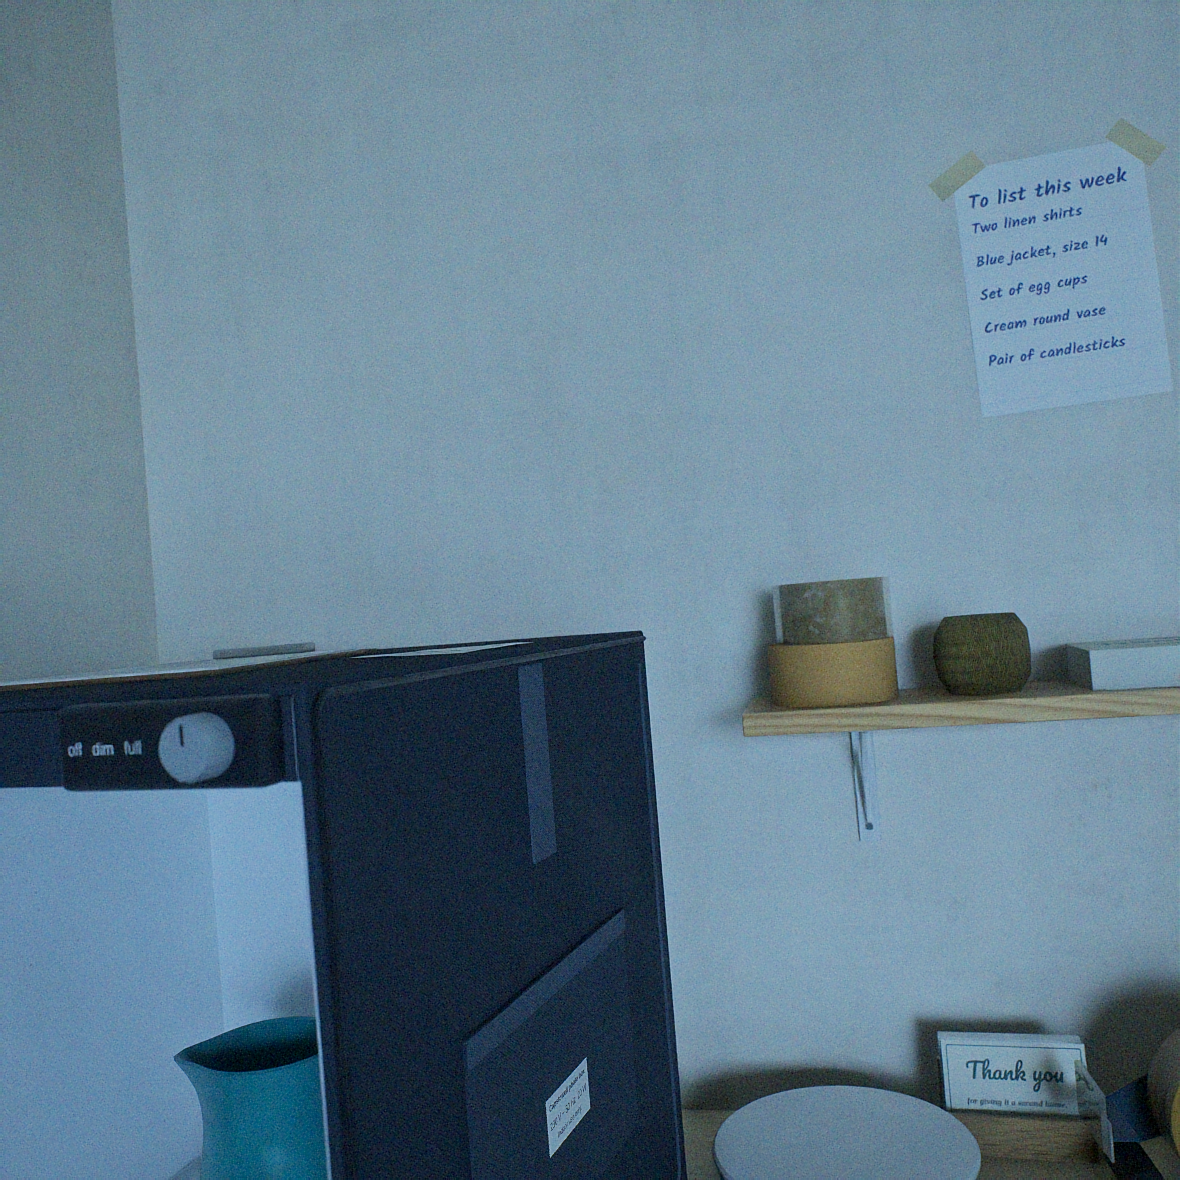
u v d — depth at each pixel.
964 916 0.926
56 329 0.980
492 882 0.564
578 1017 0.644
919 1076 0.934
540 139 1.005
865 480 0.943
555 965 0.619
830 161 0.949
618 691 0.761
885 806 0.940
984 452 0.922
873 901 0.942
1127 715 0.778
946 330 0.929
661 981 0.795
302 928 0.930
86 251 1.030
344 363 1.047
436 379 1.027
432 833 0.513
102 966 0.843
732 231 0.967
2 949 0.764
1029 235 0.914
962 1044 0.863
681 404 0.977
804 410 0.954
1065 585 0.908
